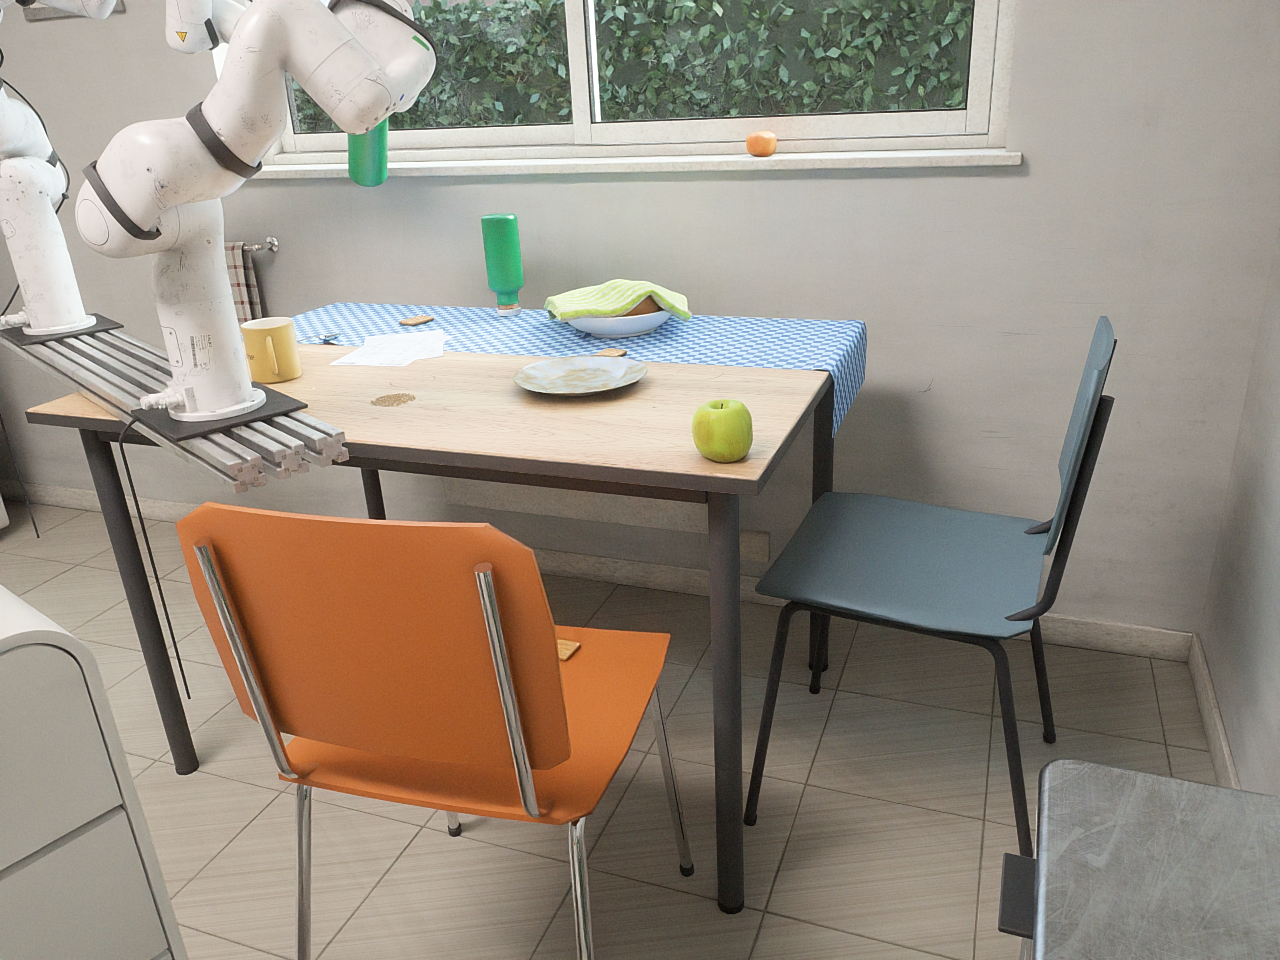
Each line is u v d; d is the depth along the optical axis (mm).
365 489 2320
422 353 1758
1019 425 1980
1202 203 1723
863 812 1670
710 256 2075
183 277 1244
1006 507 2053
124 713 2049
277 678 1040
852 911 1475
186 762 1843
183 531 973
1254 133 1658
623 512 2302
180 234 1220
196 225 1234
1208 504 1909
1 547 2863
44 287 1832
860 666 2078
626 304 1740
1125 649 2066
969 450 2035
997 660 1380
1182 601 1997
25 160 1787
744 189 1997
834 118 1983
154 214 1126
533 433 1329
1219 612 1849
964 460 2047
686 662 2124
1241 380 1807
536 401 1462
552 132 2240
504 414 1412
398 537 889
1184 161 1709
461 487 2443
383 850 1642
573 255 2186
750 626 2250
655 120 2115
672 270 2117
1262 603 1565
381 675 987
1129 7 1654
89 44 2433
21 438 3091
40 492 3140
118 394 1461
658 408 1403
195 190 1134
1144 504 1952
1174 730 1831
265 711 1053
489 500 2429
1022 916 723
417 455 1308
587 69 2125
